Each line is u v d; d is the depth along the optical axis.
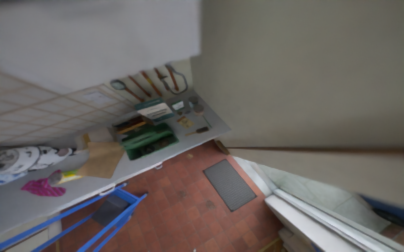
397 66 0.109
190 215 1.143
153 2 0.150
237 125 0.534
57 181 0.453
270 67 0.217
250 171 1.319
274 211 1.074
